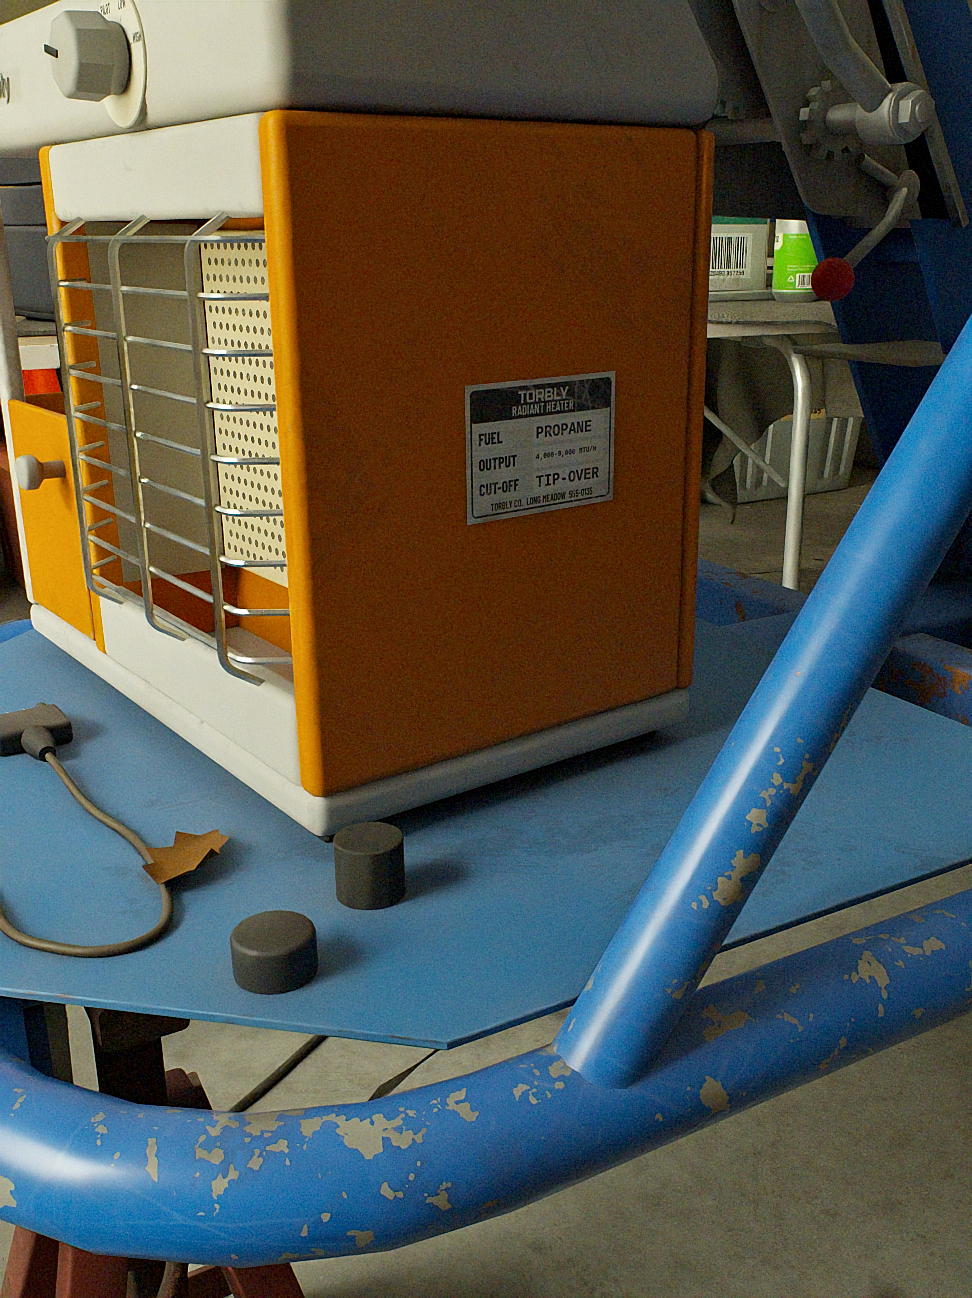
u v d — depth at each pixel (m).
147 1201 0.388
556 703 0.612
